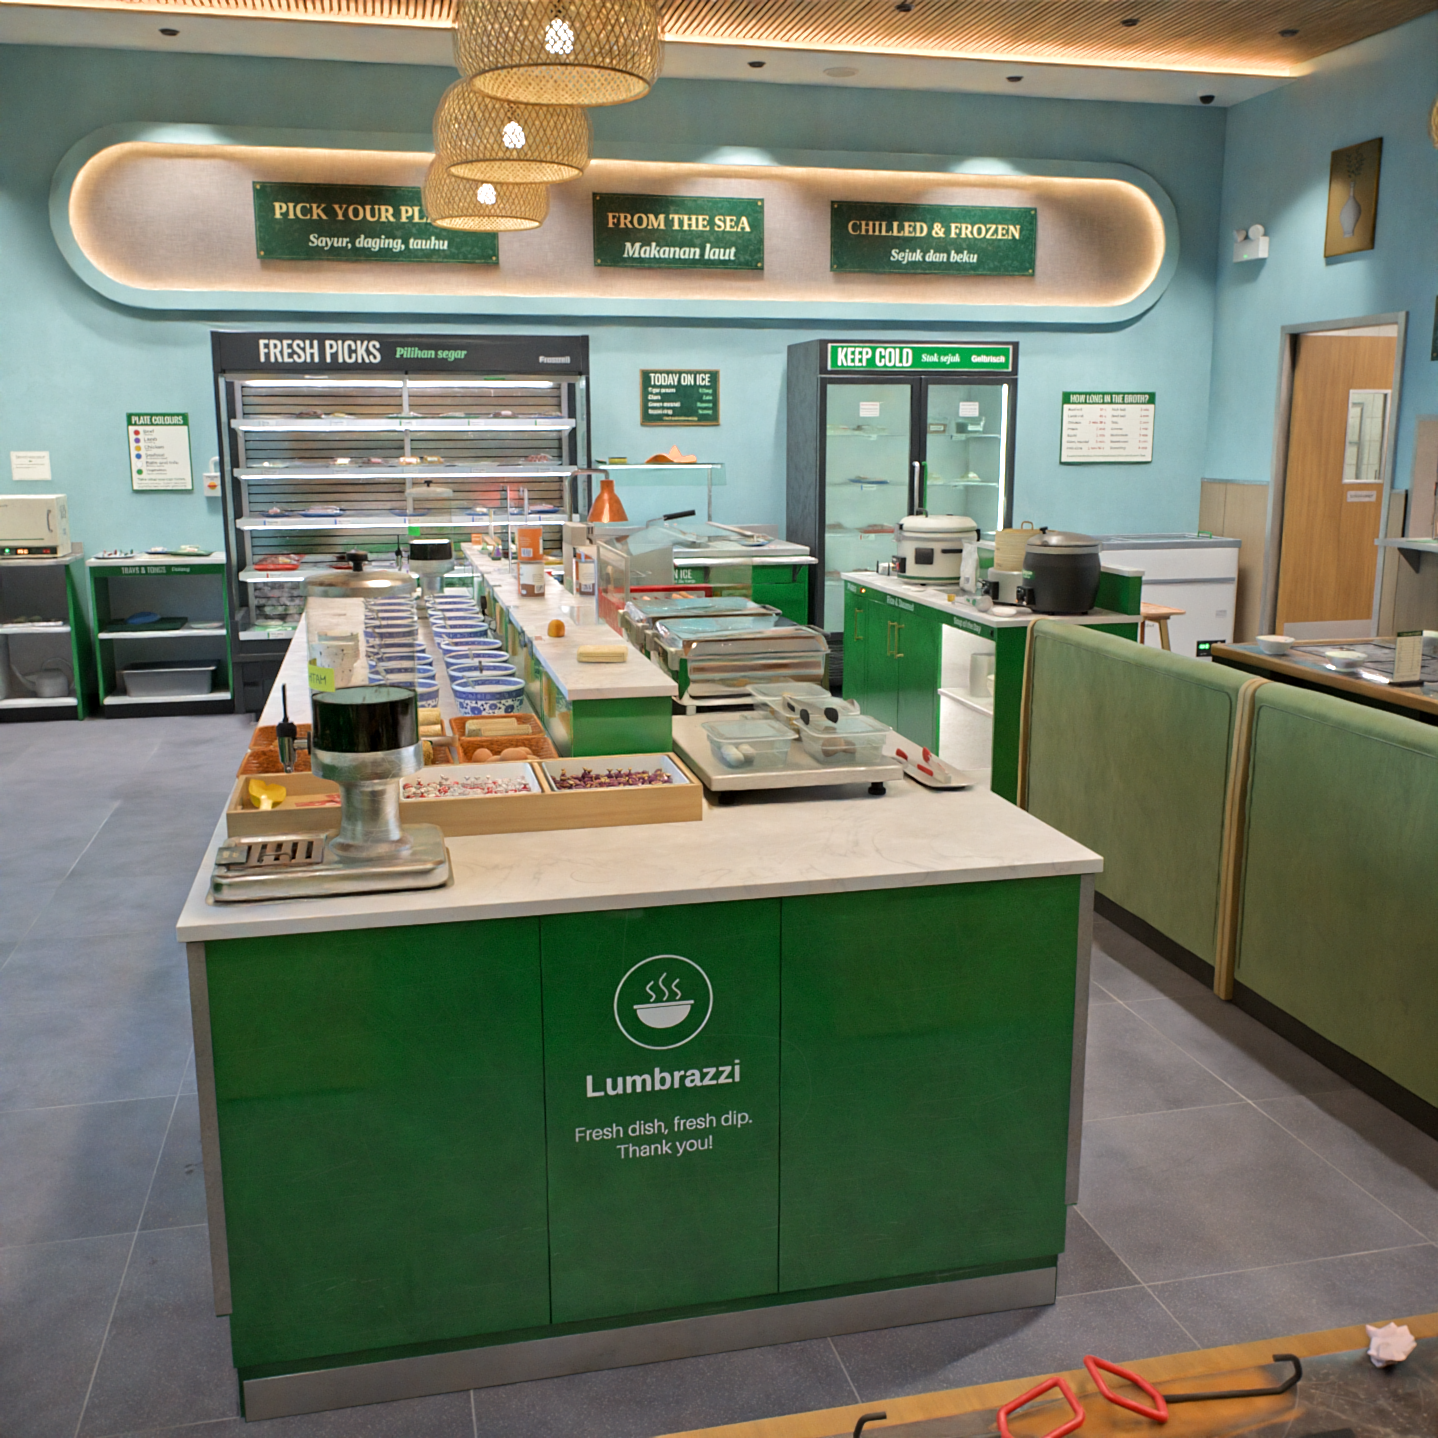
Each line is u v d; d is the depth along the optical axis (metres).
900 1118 2.395
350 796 2.244
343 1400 2.272
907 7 6.955
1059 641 4.731
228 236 7.741
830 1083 2.353
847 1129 2.376
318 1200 2.195
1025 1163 2.467
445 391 8.005
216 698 7.779
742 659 3.382
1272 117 8.431
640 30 3.251
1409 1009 3.165
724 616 3.828
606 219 8.138
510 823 2.525
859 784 2.871
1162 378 9.112
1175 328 9.067
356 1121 2.184
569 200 8.099
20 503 7.400
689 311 8.311
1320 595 8.709
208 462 7.940
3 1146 3.111
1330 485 8.582
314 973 2.126
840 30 7.399
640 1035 2.262
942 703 5.975
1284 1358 1.156
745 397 8.539
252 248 7.779
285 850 2.276
